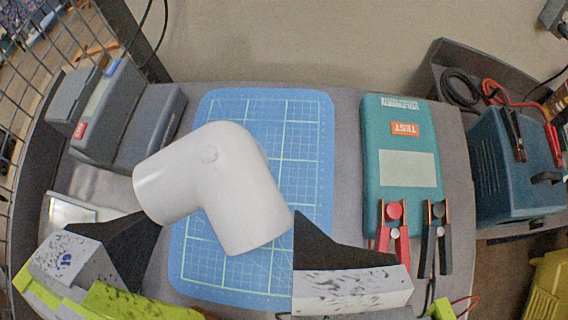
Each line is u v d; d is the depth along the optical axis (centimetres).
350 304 6.2
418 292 21.8
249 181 11.1
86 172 30.2
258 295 23.1
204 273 24.2
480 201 32.5
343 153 28.4
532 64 37.0
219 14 51.1
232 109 31.2
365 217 24.0
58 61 199.7
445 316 5.4
